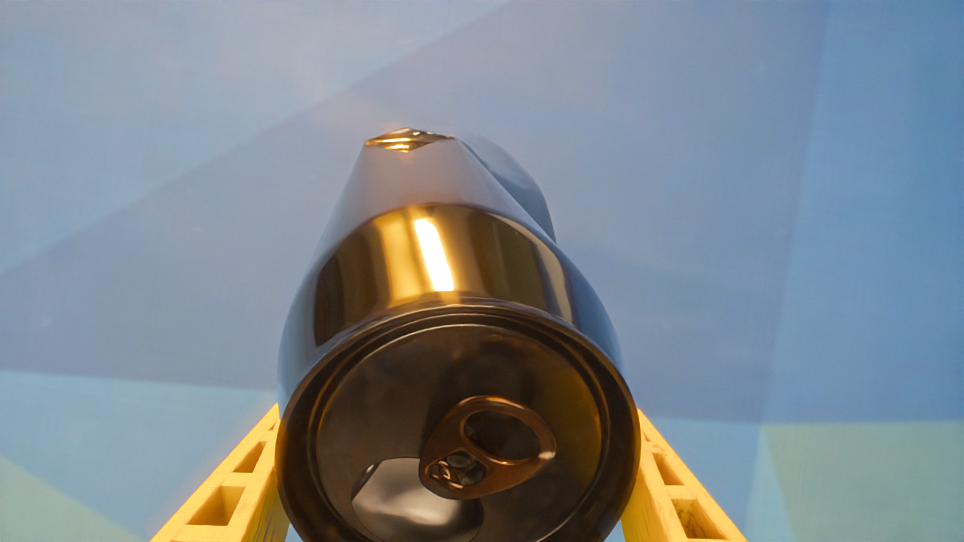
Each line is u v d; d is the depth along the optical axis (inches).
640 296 10.38
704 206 10.48
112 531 9.96
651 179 10.48
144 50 10.33
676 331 10.37
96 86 10.28
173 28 10.36
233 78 10.35
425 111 10.42
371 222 4.28
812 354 10.42
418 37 10.47
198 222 10.22
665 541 4.08
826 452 10.36
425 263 4.07
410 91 10.43
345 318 4.04
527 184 7.46
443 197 4.41
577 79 10.52
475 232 4.23
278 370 4.48
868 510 10.33
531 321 4.15
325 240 4.51
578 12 10.57
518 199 7.08
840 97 10.64
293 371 4.18
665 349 10.35
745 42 10.64
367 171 4.92
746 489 10.29
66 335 10.08
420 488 5.96
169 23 10.36
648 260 10.41
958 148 10.67
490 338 4.10
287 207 10.28
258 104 10.34
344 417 4.21
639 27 10.59
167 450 10.04
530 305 4.05
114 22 10.33
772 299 10.45
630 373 10.32
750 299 10.44
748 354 10.39
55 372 10.04
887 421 10.41
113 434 10.03
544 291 4.18
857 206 10.56
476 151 6.37
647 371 10.33
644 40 10.59
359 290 4.08
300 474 4.35
